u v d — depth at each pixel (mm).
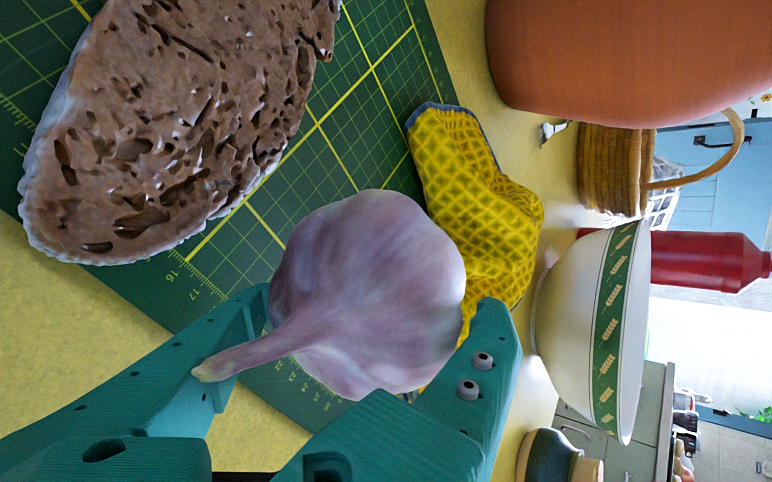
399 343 85
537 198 277
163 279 122
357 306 83
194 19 112
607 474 1371
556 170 471
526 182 390
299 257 91
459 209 215
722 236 476
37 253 101
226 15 119
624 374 482
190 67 112
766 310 2419
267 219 151
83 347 110
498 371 77
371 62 192
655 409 1449
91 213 94
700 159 1941
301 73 145
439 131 205
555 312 376
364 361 85
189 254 128
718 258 465
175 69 109
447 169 207
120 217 100
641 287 496
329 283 86
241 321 97
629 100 247
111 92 97
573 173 537
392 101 207
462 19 268
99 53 95
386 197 94
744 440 1692
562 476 392
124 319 117
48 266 103
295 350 79
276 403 159
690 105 239
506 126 340
